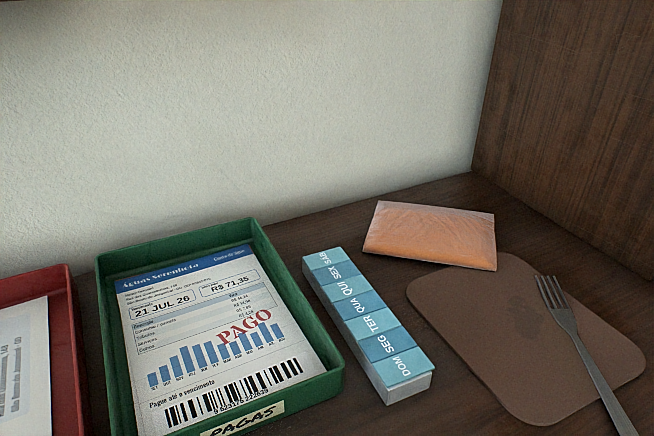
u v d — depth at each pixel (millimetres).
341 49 541
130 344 426
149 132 490
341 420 370
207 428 335
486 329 445
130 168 500
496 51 619
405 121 637
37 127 441
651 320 461
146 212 533
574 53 520
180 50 463
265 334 437
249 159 559
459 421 370
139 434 354
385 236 551
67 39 416
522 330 444
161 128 493
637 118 476
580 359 416
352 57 552
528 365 411
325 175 622
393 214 592
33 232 488
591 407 380
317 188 627
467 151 722
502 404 381
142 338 432
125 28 432
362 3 524
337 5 512
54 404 378
